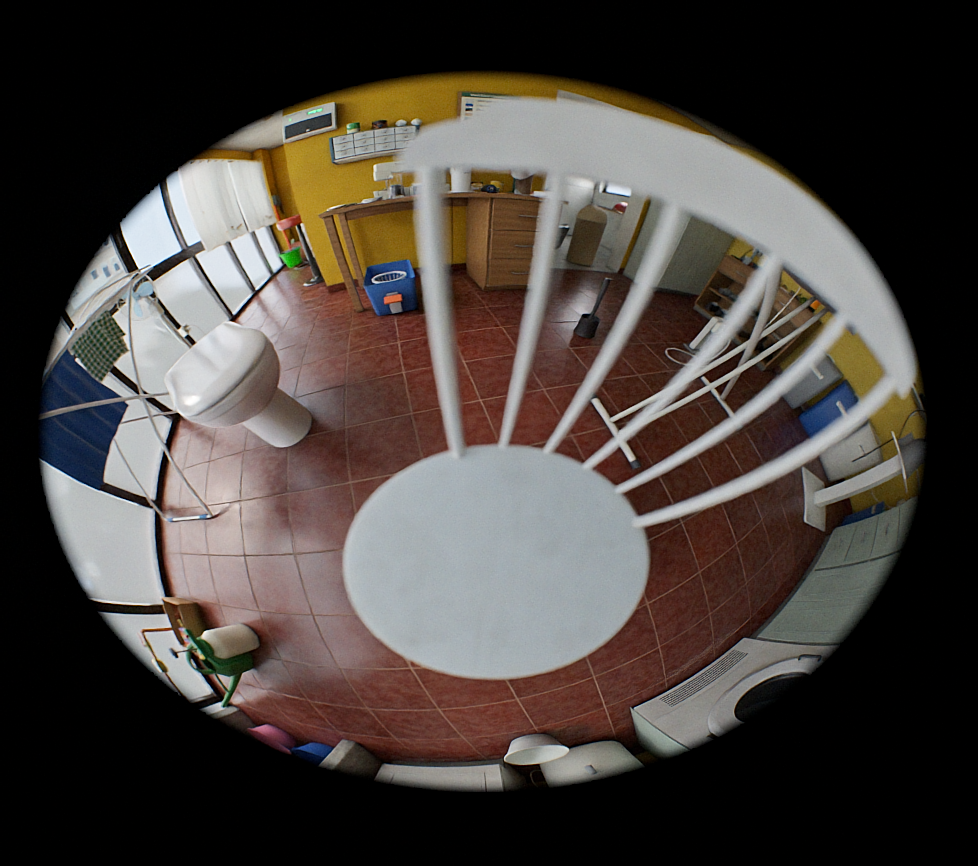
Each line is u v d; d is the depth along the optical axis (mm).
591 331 1132
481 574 258
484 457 340
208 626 326
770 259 55
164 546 473
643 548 271
